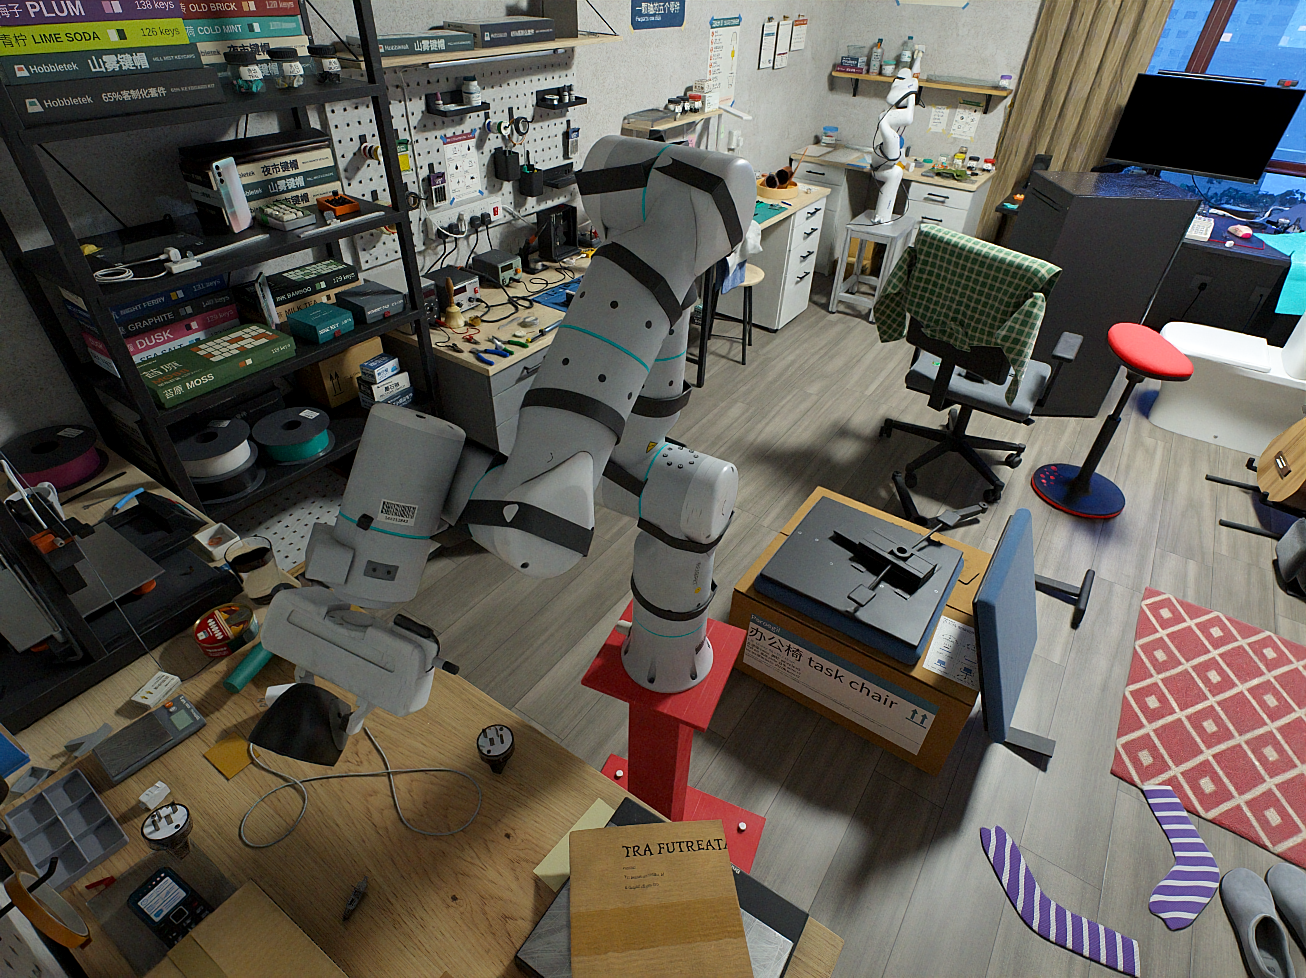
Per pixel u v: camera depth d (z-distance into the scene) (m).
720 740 1.988
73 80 1.248
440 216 2.415
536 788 1.024
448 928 0.875
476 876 0.925
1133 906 1.672
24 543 1.033
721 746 1.973
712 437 3.224
